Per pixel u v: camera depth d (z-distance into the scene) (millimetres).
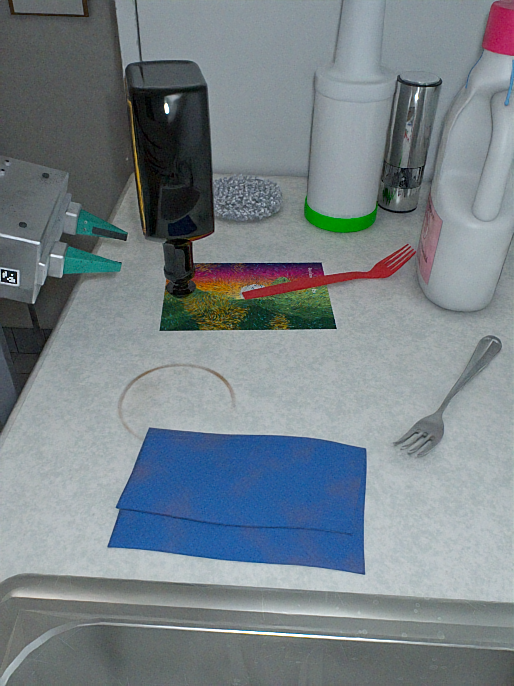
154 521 438
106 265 528
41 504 450
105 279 680
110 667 415
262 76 816
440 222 607
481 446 502
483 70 542
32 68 1405
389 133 769
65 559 416
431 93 719
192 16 775
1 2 1321
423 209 825
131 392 542
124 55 811
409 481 473
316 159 736
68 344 592
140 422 515
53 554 419
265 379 559
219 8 768
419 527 441
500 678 397
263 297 659
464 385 558
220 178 847
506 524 444
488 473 480
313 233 769
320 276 681
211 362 576
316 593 397
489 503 458
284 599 393
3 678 356
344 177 727
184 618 384
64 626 380
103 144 1510
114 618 383
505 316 641
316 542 428
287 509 445
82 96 1439
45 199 523
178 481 462
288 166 893
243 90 829
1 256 480
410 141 753
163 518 440
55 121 1480
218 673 413
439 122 842
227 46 795
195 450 486
